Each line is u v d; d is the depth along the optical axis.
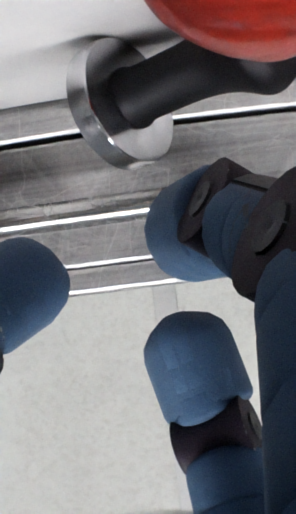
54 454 0.848
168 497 0.841
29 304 0.132
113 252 0.390
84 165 0.391
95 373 0.845
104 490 0.845
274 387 0.060
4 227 0.351
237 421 0.133
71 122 0.388
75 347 0.847
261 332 0.068
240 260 0.083
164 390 0.141
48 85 0.346
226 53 0.171
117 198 0.349
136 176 0.389
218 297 0.838
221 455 0.130
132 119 0.271
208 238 0.102
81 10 0.242
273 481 0.053
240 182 0.101
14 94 0.353
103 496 0.845
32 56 0.291
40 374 0.849
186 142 0.388
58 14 0.243
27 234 0.355
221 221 0.097
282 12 0.153
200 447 0.134
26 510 0.851
